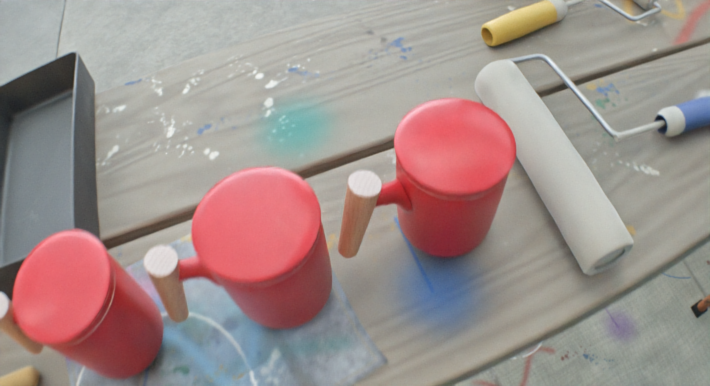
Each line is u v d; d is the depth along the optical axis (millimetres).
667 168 469
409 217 384
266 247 305
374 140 507
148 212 470
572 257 420
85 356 302
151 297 416
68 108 562
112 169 504
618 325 1033
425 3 639
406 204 367
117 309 308
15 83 530
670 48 581
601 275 408
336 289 415
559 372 987
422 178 332
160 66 1625
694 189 452
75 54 543
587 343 1017
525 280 411
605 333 1026
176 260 319
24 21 1944
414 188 347
